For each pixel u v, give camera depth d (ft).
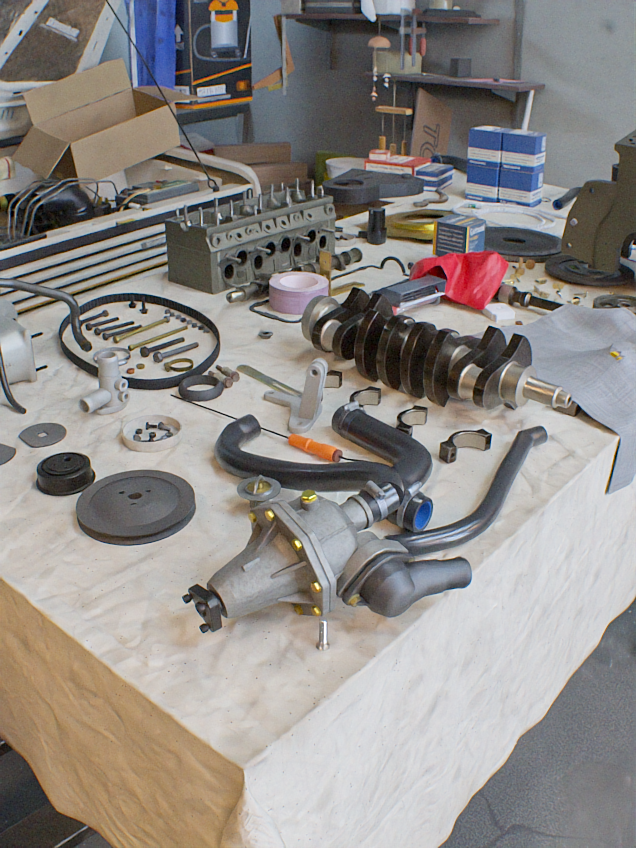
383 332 4.132
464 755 3.558
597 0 10.705
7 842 4.168
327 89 14.161
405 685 2.806
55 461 3.487
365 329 4.196
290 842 2.515
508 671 3.629
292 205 6.047
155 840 2.890
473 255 5.444
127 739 2.664
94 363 4.639
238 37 12.510
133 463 3.662
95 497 3.332
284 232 5.992
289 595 2.629
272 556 2.591
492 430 3.928
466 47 12.257
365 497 2.806
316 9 12.586
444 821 3.613
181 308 5.309
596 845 4.600
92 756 2.923
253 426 3.774
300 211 6.110
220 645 2.642
